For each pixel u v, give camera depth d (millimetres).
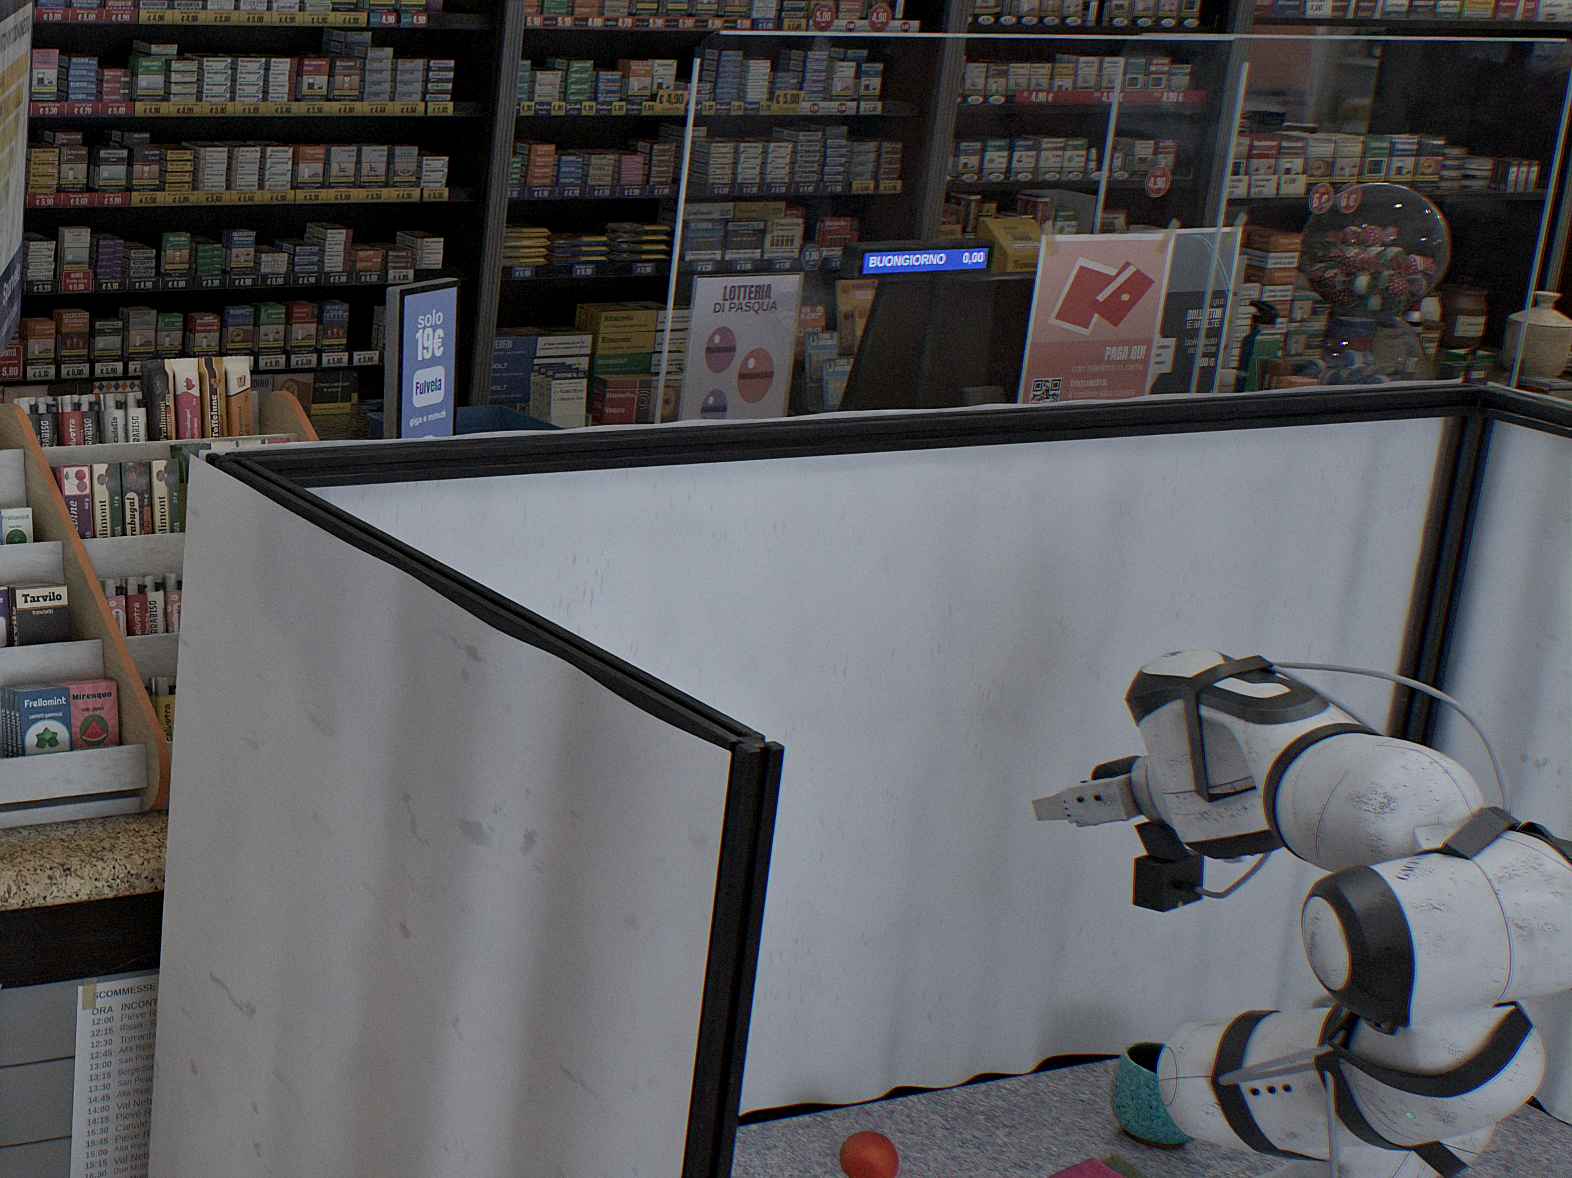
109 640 2615
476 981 1815
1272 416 2668
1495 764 1920
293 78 4785
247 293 5124
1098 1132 2691
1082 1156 2639
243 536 2135
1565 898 1774
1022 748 2709
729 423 2454
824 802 2630
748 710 2544
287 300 5163
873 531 2561
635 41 5328
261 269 4862
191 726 2249
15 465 2796
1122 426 2588
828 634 2576
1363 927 1785
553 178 5085
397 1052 1927
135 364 4799
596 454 2358
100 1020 2513
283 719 2079
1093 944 2832
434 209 5140
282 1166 2131
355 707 1969
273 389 4940
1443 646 2851
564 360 5214
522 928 1768
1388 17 5775
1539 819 2779
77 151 4679
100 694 2586
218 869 2207
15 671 2593
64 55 4628
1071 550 2662
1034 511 2624
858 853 2655
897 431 2477
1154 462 2684
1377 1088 1881
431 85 4905
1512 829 1876
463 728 1812
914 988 2744
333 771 2005
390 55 4852
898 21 5281
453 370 2870
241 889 2164
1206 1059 2063
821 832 2639
